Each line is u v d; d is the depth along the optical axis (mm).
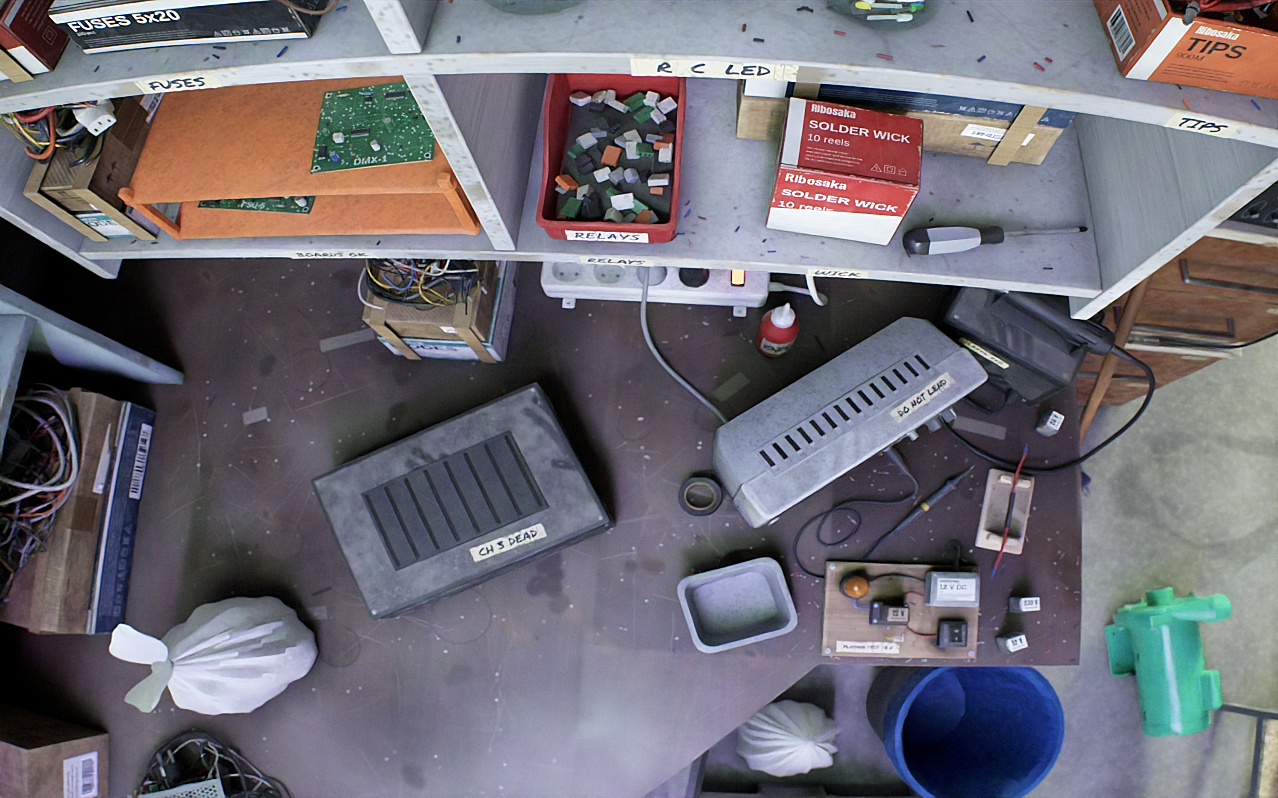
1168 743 1653
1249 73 351
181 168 587
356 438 1004
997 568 938
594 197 633
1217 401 1874
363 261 1070
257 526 976
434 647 932
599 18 389
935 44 381
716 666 919
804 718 1495
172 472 998
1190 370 1497
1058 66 377
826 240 645
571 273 1027
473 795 884
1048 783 1646
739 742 1634
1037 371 882
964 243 622
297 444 1004
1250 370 1893
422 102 433
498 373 1021
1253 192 431
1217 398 1876
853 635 912
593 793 882
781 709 1546
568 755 895
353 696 918
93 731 891
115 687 921
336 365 1031
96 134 549
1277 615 1720
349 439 1003
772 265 642
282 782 889
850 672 1737
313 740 903
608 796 881
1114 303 1194
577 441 995
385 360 1030
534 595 947
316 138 584
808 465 824
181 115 602
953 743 1626
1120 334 1093
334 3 284
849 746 1692
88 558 879
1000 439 980
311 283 1064
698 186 661
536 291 1049
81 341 824
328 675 925
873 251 641
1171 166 514
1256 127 368
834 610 921
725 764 1691
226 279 1071
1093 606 1753
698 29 385
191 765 894
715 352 1020
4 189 557
